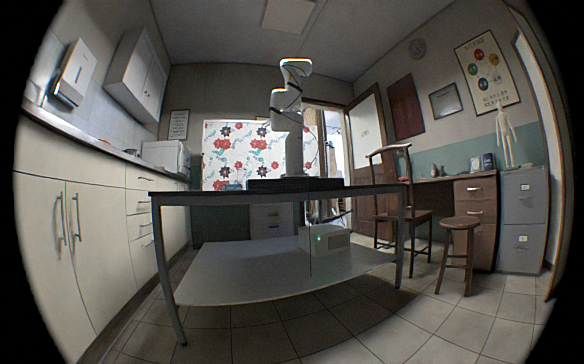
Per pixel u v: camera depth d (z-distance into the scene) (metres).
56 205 0.165
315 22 1.837
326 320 0.822
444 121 1.564
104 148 0.455
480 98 1.019
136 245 0.749
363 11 1.573
